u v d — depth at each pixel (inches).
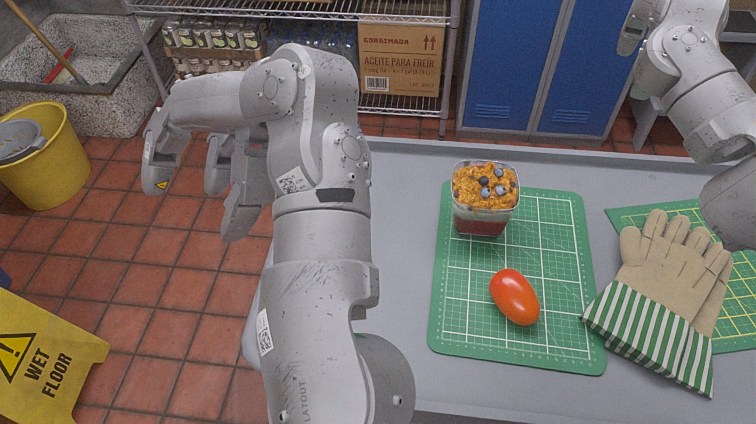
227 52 77.86
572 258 27.46
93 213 73.32
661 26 16.62
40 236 70.74
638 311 24.23
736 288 25.96
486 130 79.44
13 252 68.99
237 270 66.10
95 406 54.88
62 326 53.33
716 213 14.98
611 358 23.80
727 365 23.41
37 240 70.27
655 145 79.71
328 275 10.12
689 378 22.68
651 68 16.55
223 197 74.74
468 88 73.80
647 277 25.36
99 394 55.67
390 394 9.86
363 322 25.40
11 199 75.61
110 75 93.72
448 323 25.10
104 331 60.75
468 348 24.21
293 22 79.54
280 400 9.83
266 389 10.30
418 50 73.05
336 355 9.55
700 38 15.83
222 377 56.62
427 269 27.39
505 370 23.57
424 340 24.67
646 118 75.52
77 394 53.84
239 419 53.54
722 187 14.94
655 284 25.07
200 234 70.23
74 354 54.24
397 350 11.22
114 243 69.58
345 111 12.00
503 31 66.16
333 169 11.02
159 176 16.23
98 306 63.06
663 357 22.63
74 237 70.46
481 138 81.35
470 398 22.75
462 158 32.99
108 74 93.95
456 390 23.01
